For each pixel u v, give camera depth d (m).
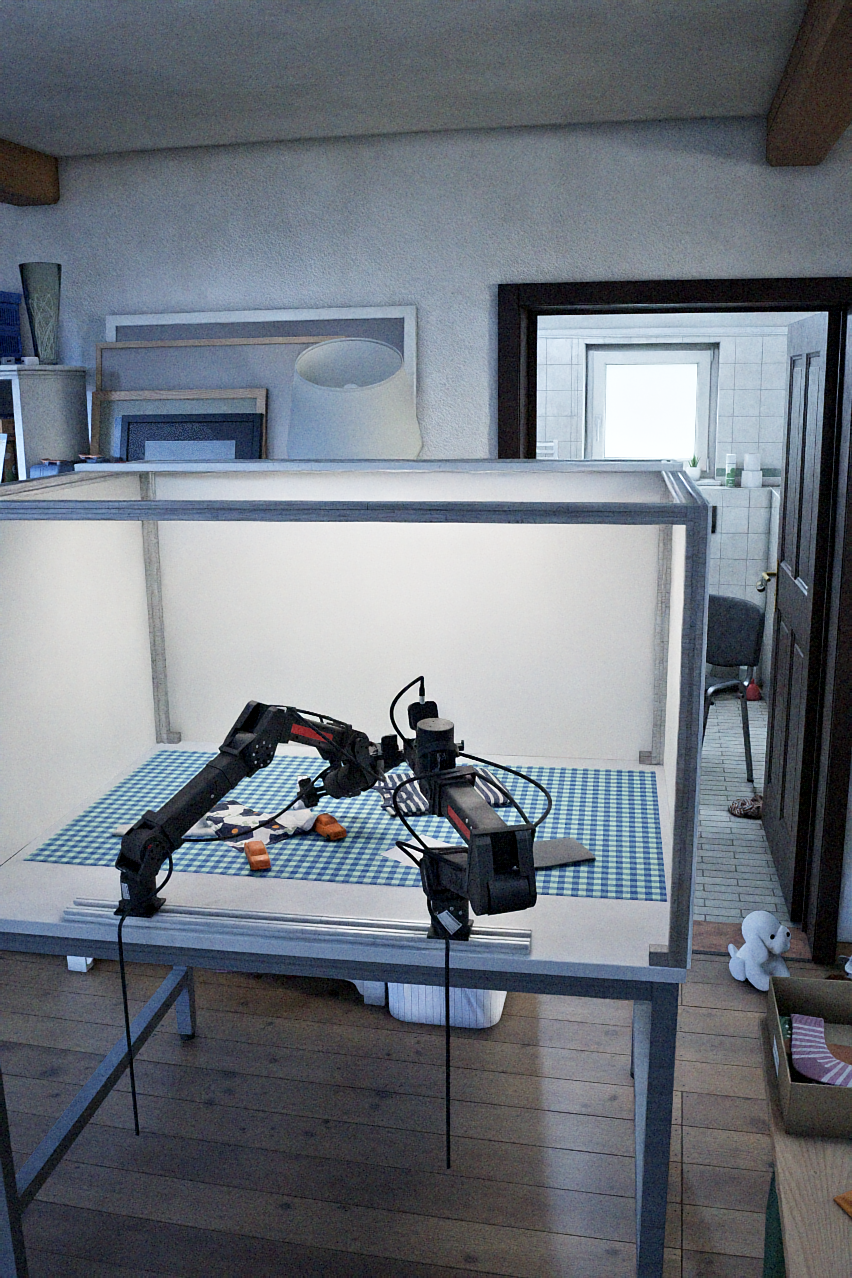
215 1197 2.510
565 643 2.767
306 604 2.855
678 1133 2.713
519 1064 3.011
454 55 2.471
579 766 2.762
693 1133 2.712
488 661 2.809
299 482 2.790
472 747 2.864
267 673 2.913
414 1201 2.495
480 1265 2.302
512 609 2.770
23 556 2.275
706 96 2.834
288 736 2.111
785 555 4.264
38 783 2.357
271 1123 2.773
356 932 1.890
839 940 3.493
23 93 2.705
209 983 3.444
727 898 3.972
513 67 2.570
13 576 2.238
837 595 3.311
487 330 3.323
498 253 3.269
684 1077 2.938
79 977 3.479
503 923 1.958
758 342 6.521
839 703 3.323
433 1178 2.570
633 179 3.147
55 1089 2.910
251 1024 3.217
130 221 3.478
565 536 2.710
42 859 2.239
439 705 2.854
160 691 2.941
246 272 3.437
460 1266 2.300
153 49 2.382
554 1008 3.285
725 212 3.115
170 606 2.917
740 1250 2.326
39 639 2.348
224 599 2.889
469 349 3.346
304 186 3.344
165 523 2.871
